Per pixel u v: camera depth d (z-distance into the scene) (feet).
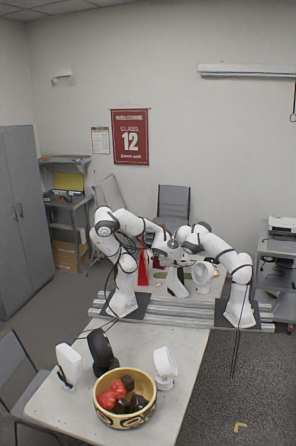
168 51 10.101
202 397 7.648
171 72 10.357
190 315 6.907
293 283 9.021
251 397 7.527
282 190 10.678
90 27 10.569
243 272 5.900
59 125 12.548
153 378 5.422
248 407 7.264
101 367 5.492
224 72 9.563
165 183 12.045
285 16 8.520
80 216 13.953
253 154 10.549
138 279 8.012
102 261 14.113
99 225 5.755
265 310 6.900
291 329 9.177
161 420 4.638
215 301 7.126
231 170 11.023
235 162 10.866
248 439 6.479
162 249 6.444
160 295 7.678
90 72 11.258
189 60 10.008
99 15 10.295
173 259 6.616
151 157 11.821
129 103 11.270
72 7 9.919
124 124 11.559
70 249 13.825
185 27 9.609
